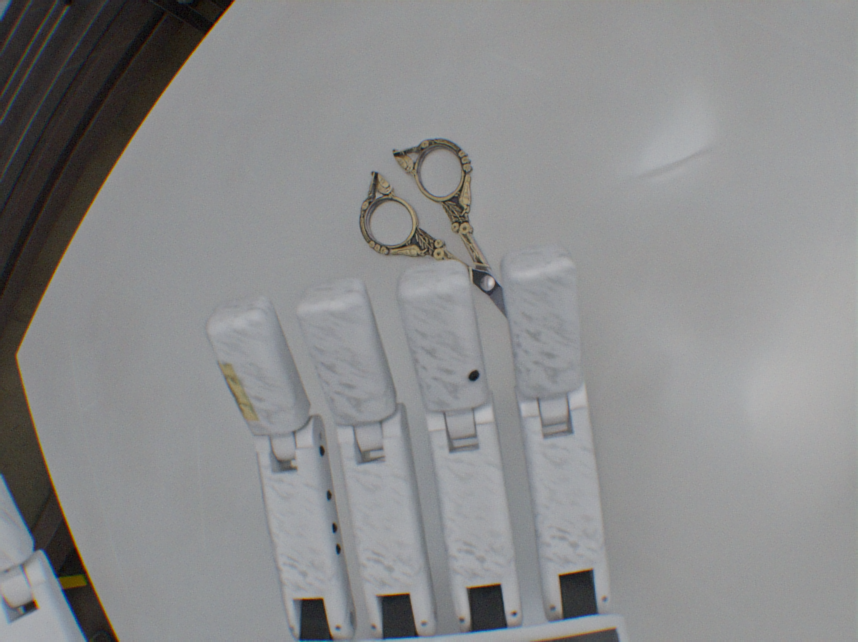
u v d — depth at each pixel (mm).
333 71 323
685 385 209
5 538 91
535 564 225
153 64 812
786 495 182
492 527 116
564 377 113
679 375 211
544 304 105
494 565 115
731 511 192
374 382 115
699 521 197
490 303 253
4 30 625
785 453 186
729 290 206
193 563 315
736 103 213
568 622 102
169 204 377
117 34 672
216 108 371
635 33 239
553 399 119
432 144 276
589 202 239
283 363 116
